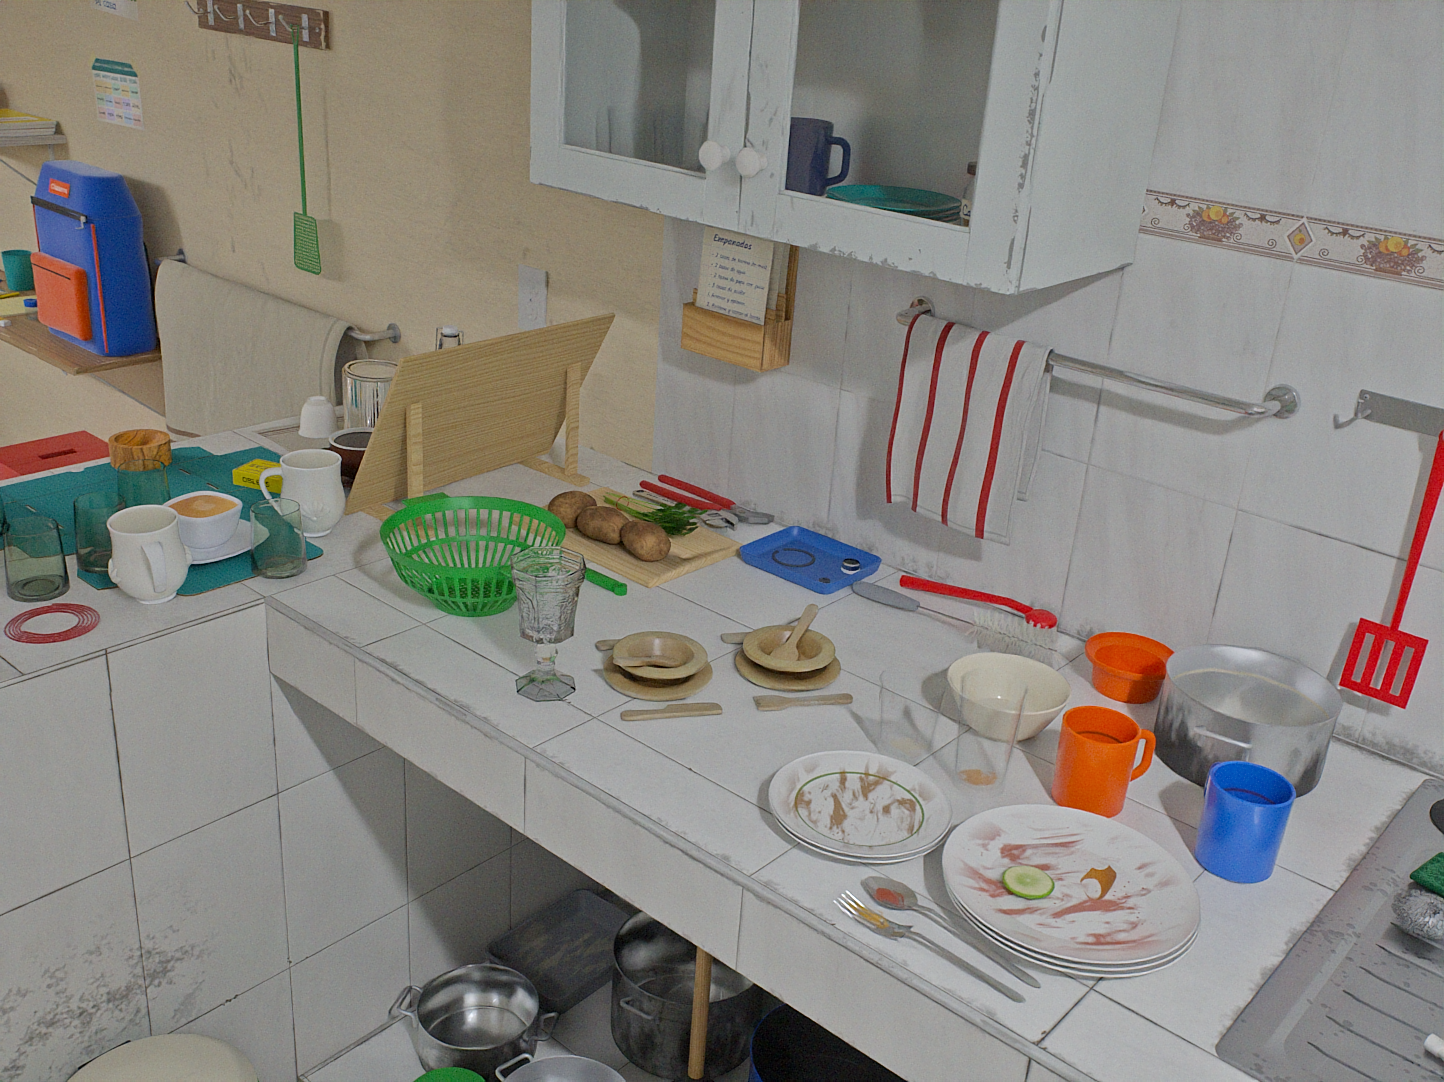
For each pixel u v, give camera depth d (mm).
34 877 1695
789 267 2032
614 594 1902
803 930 1305
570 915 2522
